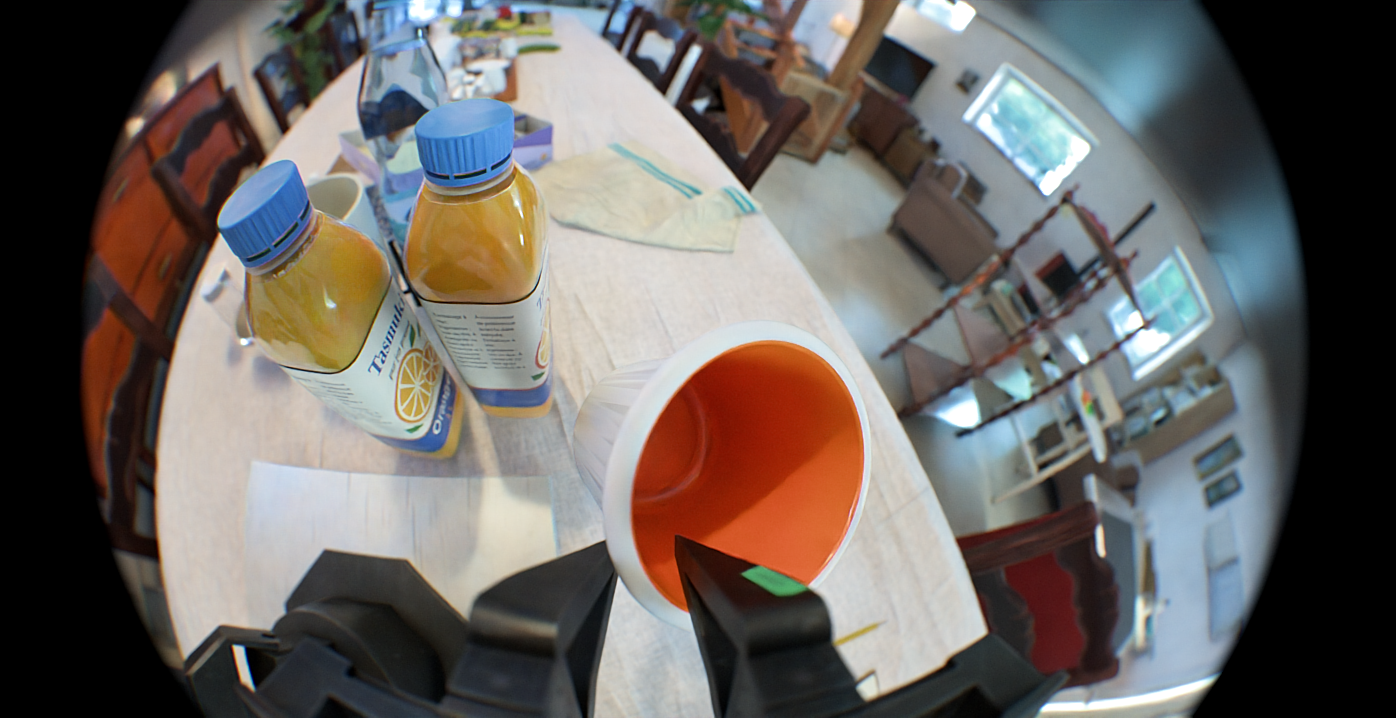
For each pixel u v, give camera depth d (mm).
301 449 188
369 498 192
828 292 1816
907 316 2004
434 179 103
